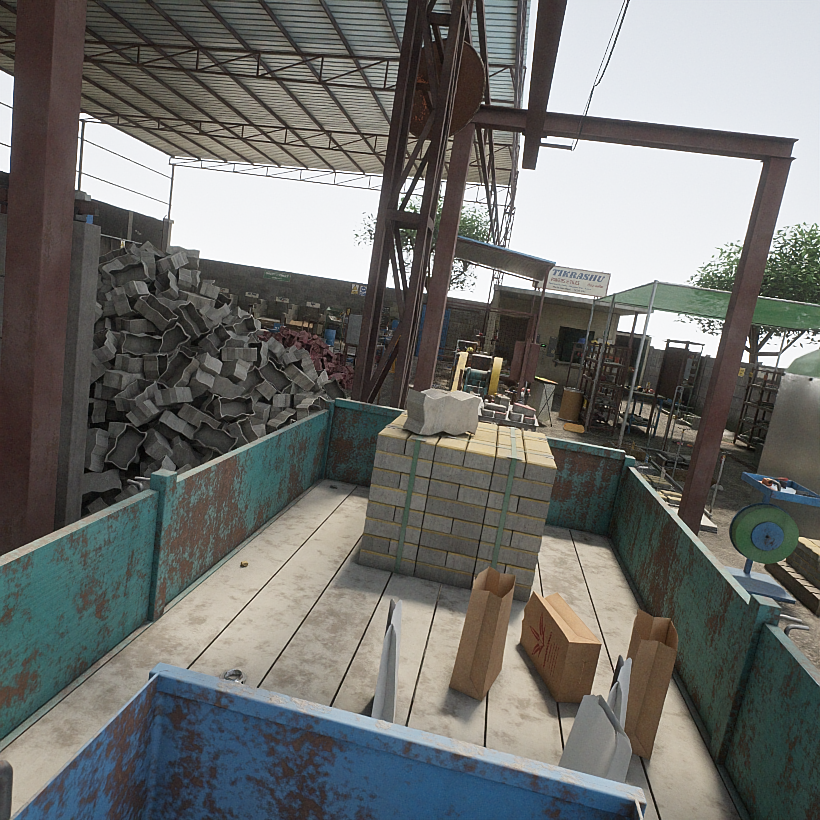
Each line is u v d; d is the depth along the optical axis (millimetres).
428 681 1480
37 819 563
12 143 2228
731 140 4820
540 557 2412
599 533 2811
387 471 2014
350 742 718
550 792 684
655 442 11421
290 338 11984
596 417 12157
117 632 1414
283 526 2306
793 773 1084
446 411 2084
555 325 17153
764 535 4749
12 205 2262
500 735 1327
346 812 741
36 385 2365
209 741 761
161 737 772
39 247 2268
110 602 1362
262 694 743
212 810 774
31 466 2418
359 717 730
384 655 1229
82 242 2895
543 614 1619
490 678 1476
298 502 2597
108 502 3769
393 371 16311
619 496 2748
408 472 2000
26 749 1087
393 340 3056
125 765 710
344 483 2972
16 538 2466
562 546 2579
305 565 2005
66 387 3019
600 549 2617
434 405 2045
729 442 13122
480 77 3436
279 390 4927
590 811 687
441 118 2864
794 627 1276
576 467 2787
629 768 1289
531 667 1615
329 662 1493
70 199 2364
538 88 3497
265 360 4968
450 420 2105
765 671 1241
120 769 700
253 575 1878
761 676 1253
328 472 2996
